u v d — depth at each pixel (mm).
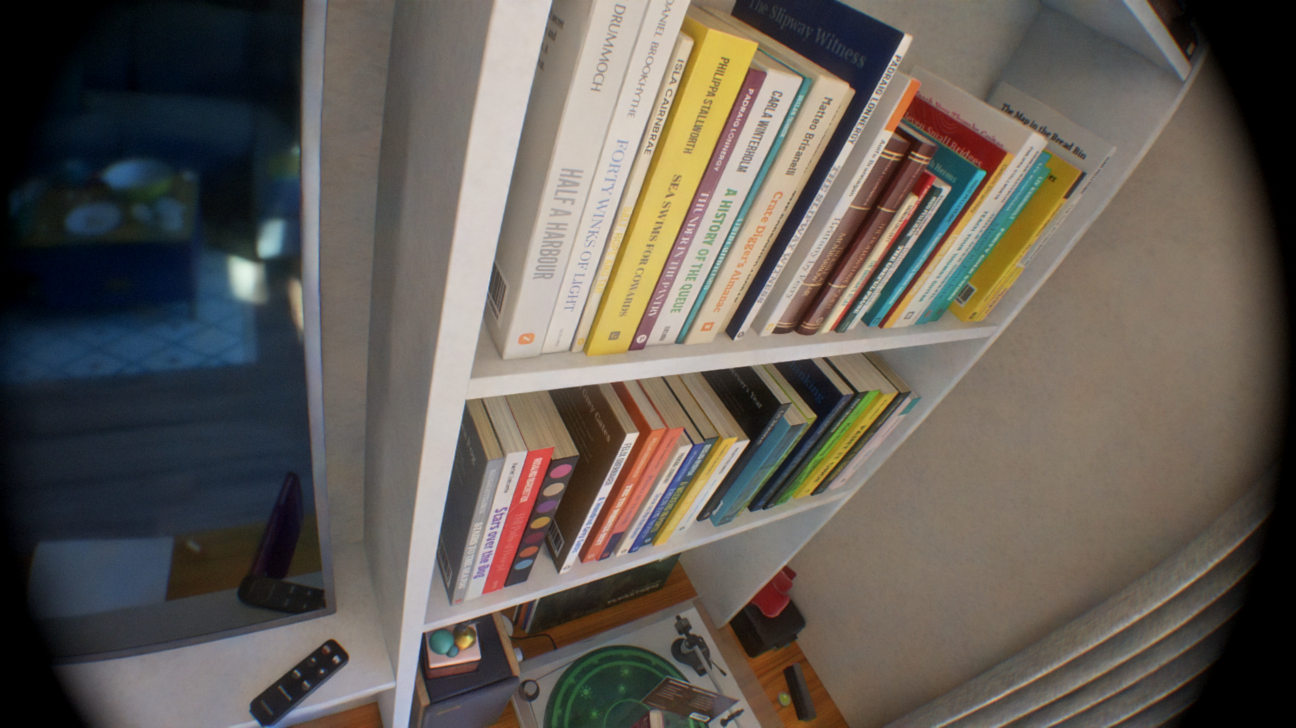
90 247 252
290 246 306
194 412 349
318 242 311
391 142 363
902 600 1014
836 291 468
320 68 251
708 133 295
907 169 398
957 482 914
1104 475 724
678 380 616
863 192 399
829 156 359
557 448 473
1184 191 612
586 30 232
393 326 400
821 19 352
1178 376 640
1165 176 629
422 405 340
